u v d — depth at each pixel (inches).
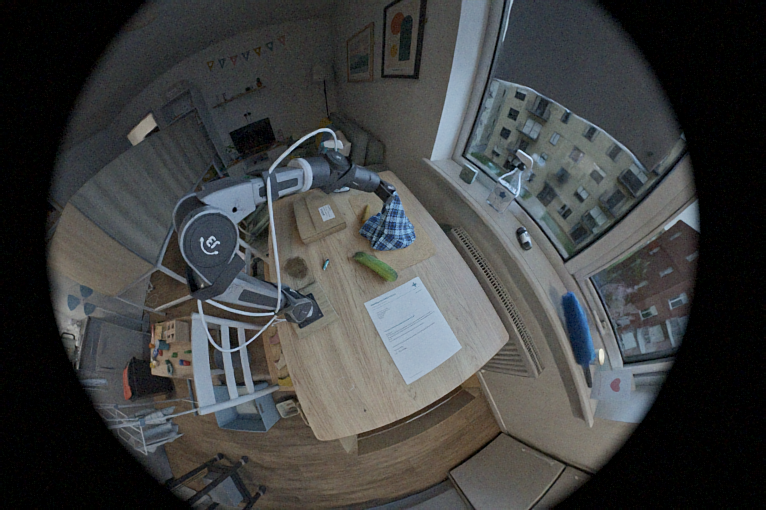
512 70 9.17
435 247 22.94
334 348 14.77
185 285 40.06
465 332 15.49
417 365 13.55
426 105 23.13
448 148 28.42
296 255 21.78
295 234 24.02
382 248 21.94
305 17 25.36
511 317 16.44
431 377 12.56
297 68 51.03
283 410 22.11
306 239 21.94
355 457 15.11
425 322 16.62
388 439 12.61
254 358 31.08
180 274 42.54
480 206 21.80
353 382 12.45
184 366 13.13
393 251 22.47
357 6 16.07
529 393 11.52
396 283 19.76
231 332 34.33
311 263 21.13
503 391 18.52
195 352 8.19
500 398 18.91
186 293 38.06
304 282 19.42
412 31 13.21
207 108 40.06
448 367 13.08
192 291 3.74
